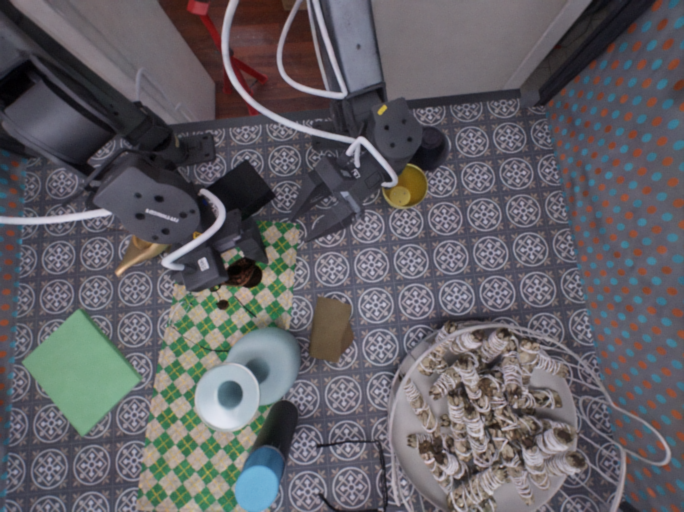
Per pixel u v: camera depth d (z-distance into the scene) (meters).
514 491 0.508
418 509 0.521
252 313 0.558
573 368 0.548
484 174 0.604
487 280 0.574
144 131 0.484
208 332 0.567
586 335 0.556
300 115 0.634
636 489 0.493
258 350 0.437
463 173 0.606
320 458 0.535
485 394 0.459
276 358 0.435
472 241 0.585
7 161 0.593
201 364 0.559
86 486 0.537
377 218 0.596
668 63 0.383
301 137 0.624
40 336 0.577
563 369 0.477
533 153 0.609
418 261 0.582
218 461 0.534
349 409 0.546
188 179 0.297
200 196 0.310
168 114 1.138
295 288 0.580
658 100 0.400
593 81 0.498
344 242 0.590
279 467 0.373
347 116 0.383
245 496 0.346
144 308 0.580
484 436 0.449
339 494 0.526
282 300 0.573
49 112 0.207
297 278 0.582
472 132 0.618
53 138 0.214
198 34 1.676
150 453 0.539
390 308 0.570
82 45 0.805
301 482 0.530
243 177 0.565
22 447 0.548
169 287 0.585
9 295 0.574
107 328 0.576
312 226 0.596
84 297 0.586
